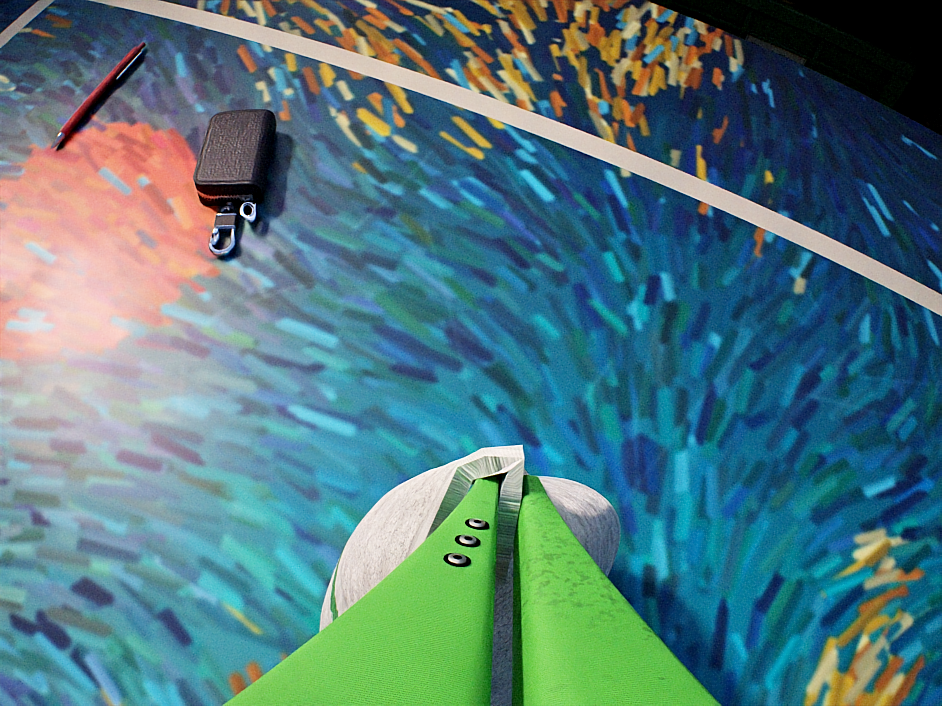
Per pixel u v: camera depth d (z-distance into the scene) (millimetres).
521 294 501
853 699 382
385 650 77
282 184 533
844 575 421
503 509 136
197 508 414
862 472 456
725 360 489
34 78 584
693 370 483
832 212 566
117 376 450
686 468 449
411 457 440
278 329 475
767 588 415
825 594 414
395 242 514
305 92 583
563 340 487
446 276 504
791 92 637
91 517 404
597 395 469
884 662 394
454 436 449
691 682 79
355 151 553
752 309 511
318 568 404
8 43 611
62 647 365
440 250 514
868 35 1110
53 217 507
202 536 406
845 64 921
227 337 469
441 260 510
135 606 382
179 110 566
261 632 384
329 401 454
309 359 466
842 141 611
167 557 398
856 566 424
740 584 415
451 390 463
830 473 454
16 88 577
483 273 507
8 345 453
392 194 535
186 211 516
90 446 425
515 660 99
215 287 487
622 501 436
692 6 962
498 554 136
